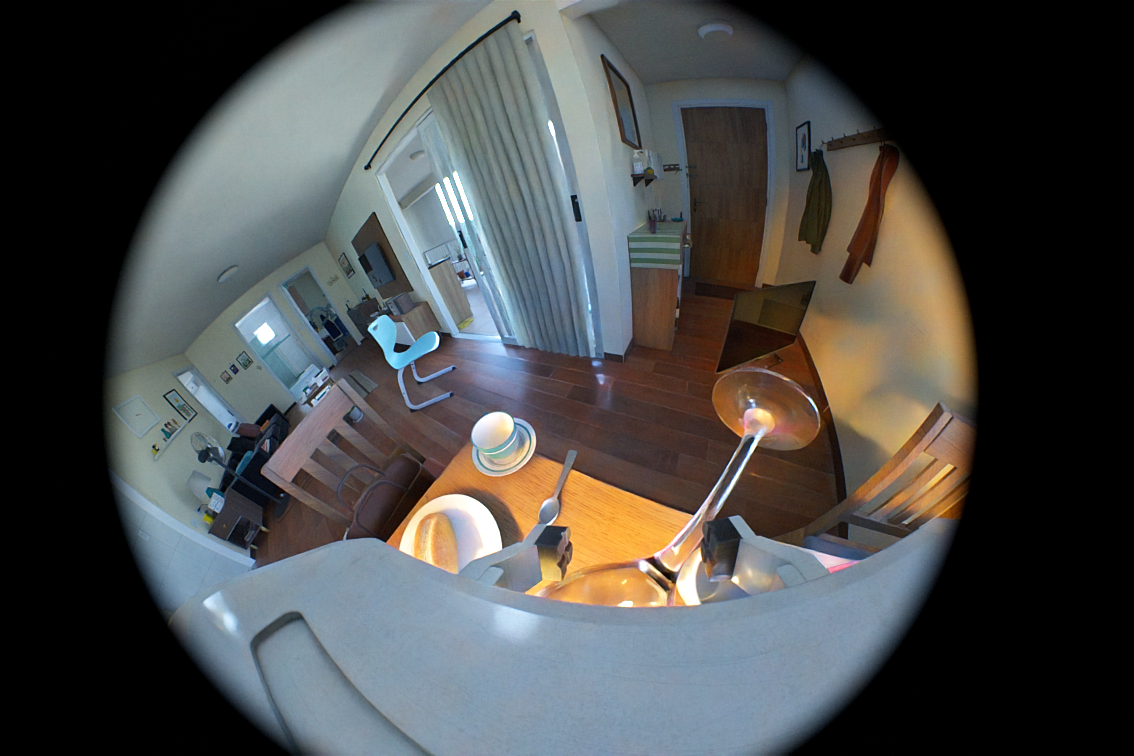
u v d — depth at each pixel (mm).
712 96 771
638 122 1029
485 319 2883
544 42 317
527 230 1193
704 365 1392
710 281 2284
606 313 1409
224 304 1569
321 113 428
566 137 720
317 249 2896
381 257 2128
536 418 1466
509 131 743
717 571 51
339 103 442
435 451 1480
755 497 748
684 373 1395
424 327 2552
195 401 1193
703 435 1060
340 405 577
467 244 1588
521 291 1605
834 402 728
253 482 1254
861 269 432
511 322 1921
